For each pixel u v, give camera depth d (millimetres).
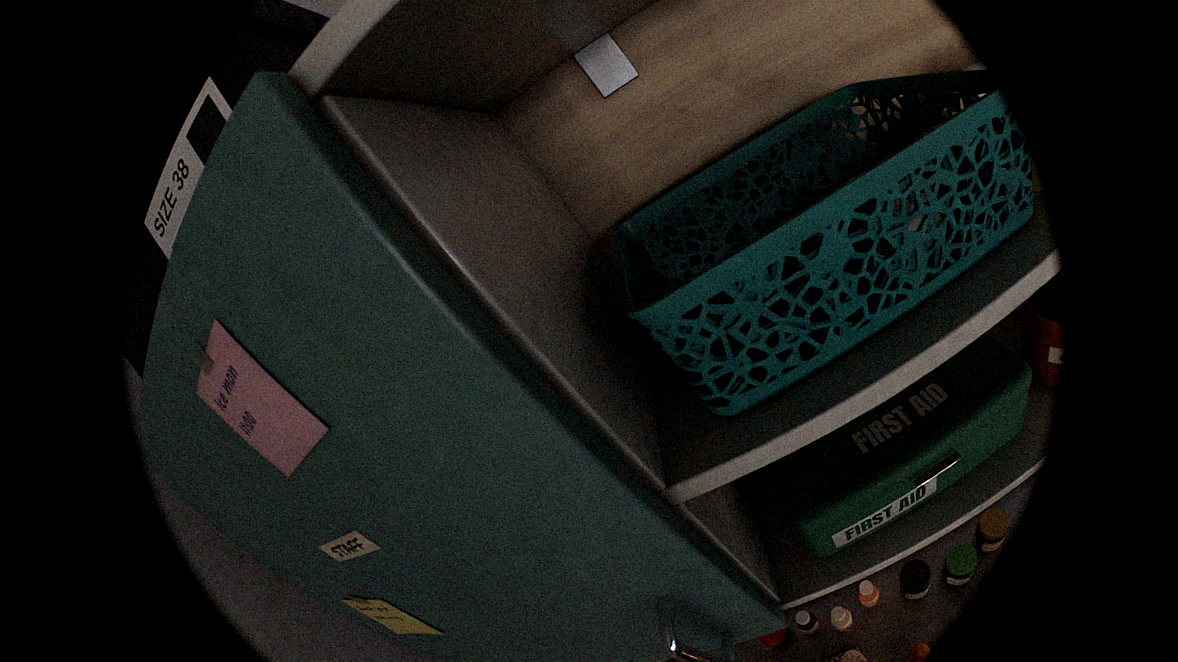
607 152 310
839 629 527
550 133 303
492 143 236
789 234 136
